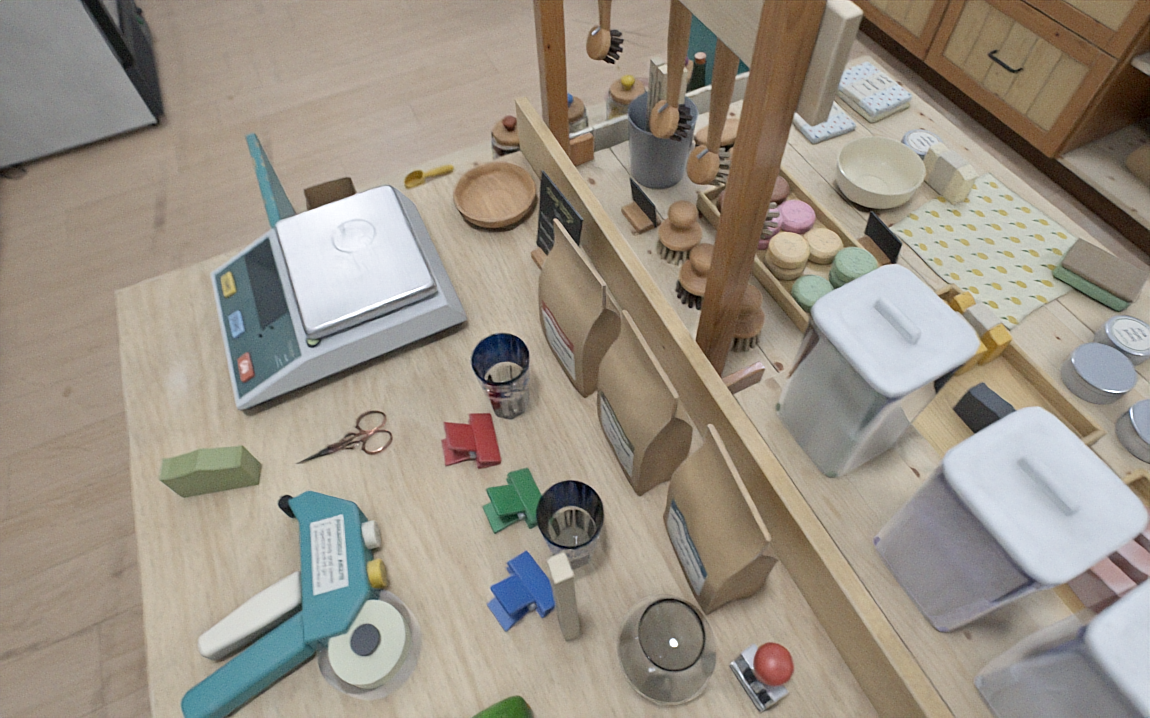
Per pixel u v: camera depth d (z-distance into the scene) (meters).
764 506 0.670
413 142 2.443
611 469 0.746
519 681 0.630
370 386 0.817
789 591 0.667
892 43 2.615
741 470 0.691
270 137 2.487
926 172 1.112
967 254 1.030
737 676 0.619
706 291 0.736
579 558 0.642
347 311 0.770
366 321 0.789
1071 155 2.112
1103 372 0.871
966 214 1.077
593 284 0.667
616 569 0.685
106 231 2.241
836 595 0.593
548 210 0.854
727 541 0.554
